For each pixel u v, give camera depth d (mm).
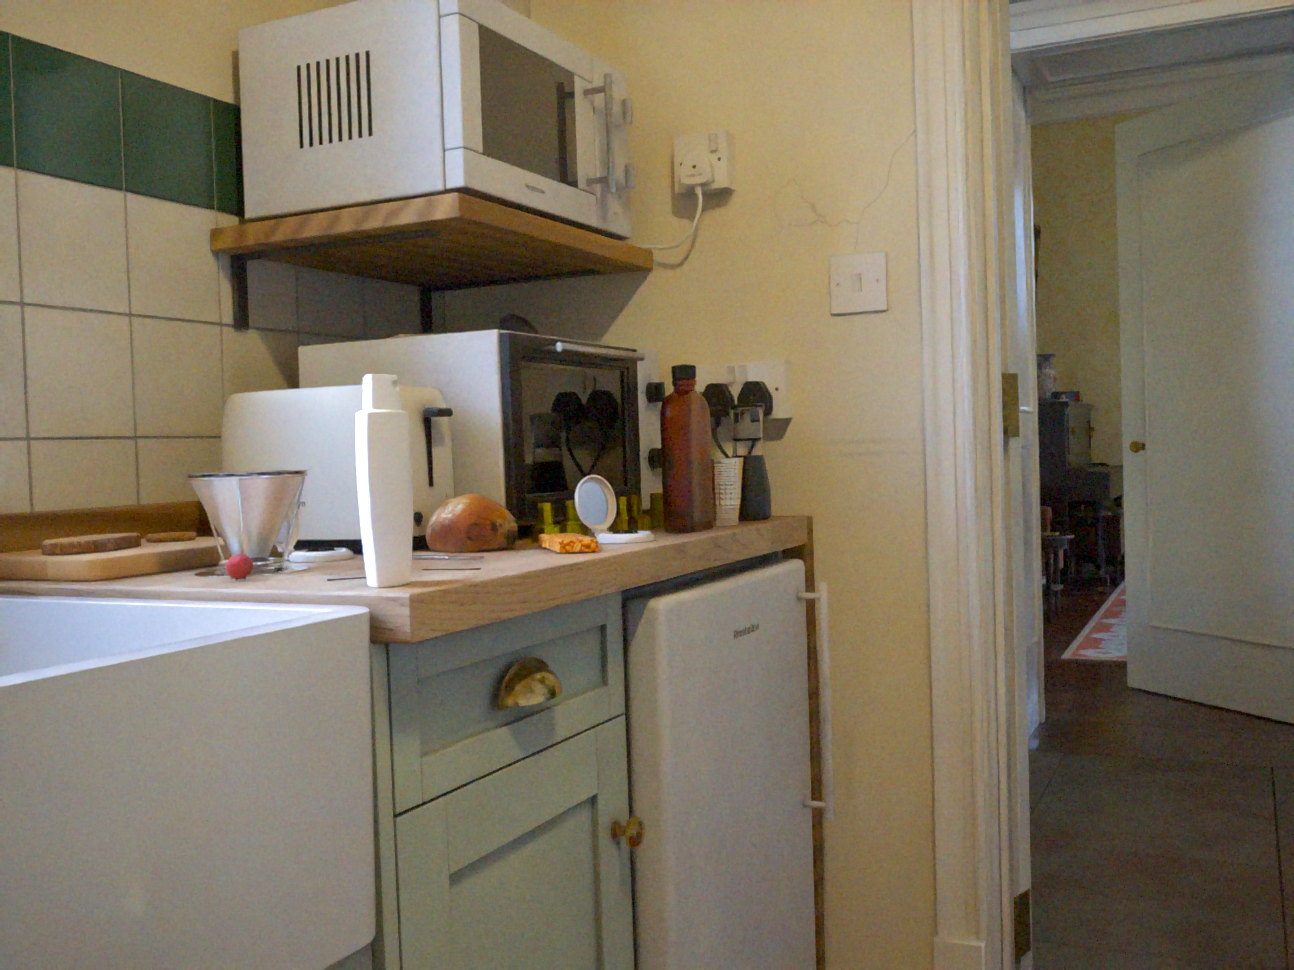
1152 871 2877
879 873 1846
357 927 939
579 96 1780
